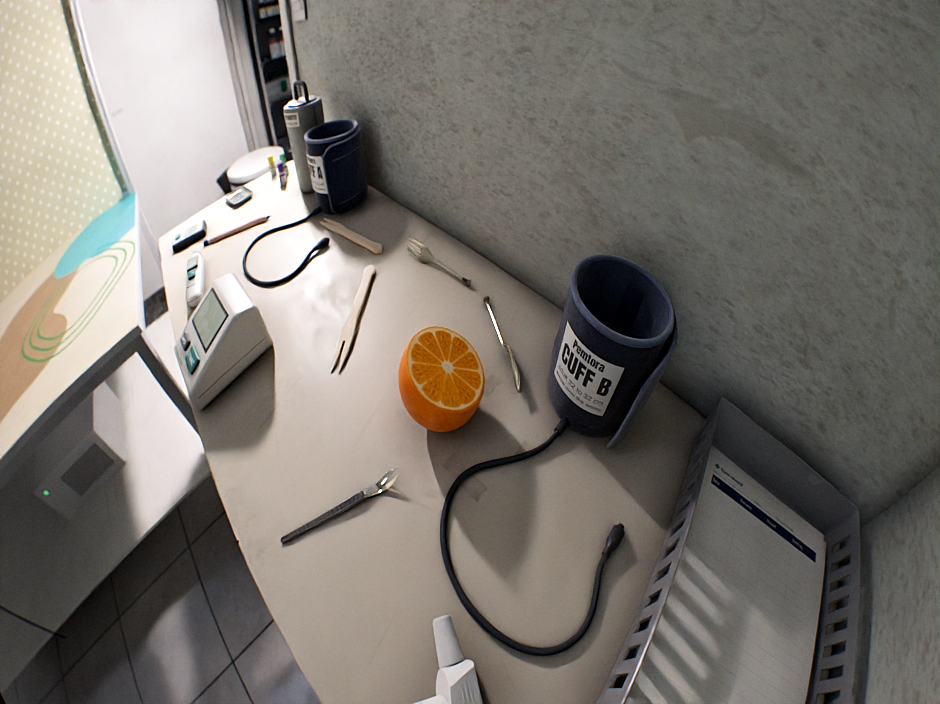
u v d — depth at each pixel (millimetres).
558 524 331
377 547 306
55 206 648
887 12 104
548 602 284
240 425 368
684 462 375
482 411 410
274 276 545
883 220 175
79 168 692
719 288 335
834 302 239
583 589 291
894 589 175
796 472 309
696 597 268
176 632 687
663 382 450
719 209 299
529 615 277
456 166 544
